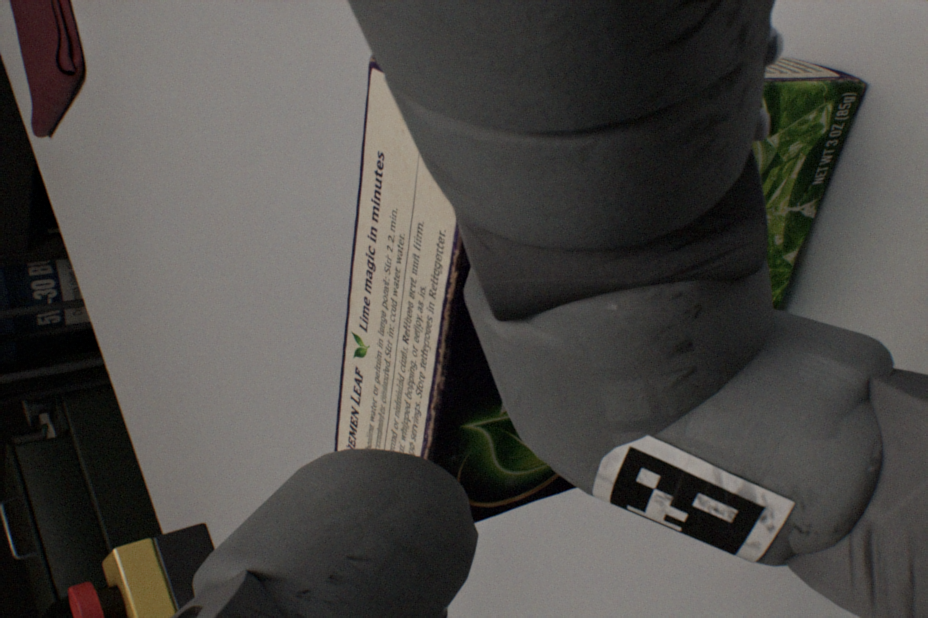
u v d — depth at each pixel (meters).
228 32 0.351
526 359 0.070
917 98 0.133
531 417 0.076
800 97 0.130
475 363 0.122
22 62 0.738
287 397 0.383
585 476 0.077
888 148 0.138
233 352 0.433
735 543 0.072
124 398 0.681
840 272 0.149
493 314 0.065
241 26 0.339
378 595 0.090
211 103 0.384
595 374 0.068
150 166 0.485
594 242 0.055
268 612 0.084
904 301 0.141
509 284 0.062
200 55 0.383
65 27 0.558
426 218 0.113
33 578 2.026
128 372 0.648
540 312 0.067
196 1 0.373
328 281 0.322
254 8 0.325
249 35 0.335
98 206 0.614
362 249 0.131
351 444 0.150
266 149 0.344
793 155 0.136
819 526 0.067
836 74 0.138
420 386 0.125
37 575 1.901
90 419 1.939
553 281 0.062
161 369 0.562
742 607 0.185
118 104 0.513
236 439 0.459
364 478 0.099
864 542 0.066
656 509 0.075
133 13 0.451
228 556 0.091
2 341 1.914
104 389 1.984
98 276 0.665
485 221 0.057
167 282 0.506
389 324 0.129
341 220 0.303
